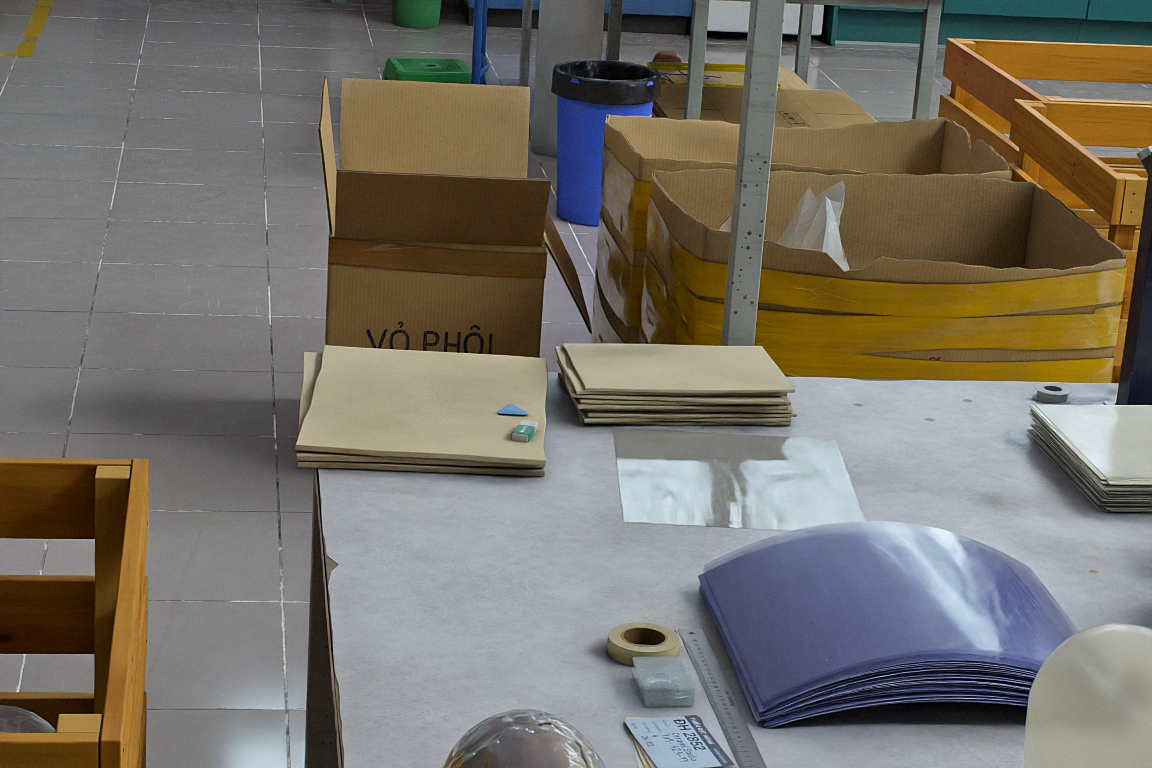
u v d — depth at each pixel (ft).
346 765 7.339
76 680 12.948
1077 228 14.973
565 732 6.937
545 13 24.799
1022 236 15.686
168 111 26.014
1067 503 9.872
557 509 9.446
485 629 8.340
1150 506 9.845
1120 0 32.571
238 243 21.264
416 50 30.124
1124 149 27.297
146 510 8.663
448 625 8.352
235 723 12.591
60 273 20.055
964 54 18.394
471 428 9.997
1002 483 10.046
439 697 7.819
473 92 17.089
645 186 15.489
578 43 24.770
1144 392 10.926
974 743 7.753
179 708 12.716
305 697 12.932
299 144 24.959
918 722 7.871
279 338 18.781
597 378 10.470
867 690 7.788
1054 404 11.075
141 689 8.491
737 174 10.980
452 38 31.041
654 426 10.439
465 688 7.893
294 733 12.530
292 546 14.880
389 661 8.049
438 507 9.386
